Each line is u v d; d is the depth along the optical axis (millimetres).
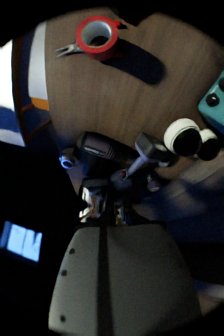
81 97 139
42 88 359
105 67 92
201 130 183
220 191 191
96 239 61
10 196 1146
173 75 90
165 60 69
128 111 171
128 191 579
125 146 263
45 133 988
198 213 266
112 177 327
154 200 609
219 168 203
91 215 272
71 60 73
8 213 957
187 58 52
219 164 203
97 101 151
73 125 196
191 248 235
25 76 328
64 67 81
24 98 516
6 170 1387
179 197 393
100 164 337
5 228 798
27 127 838
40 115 755
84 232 69
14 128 234
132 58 77
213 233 173
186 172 370
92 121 192
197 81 83
